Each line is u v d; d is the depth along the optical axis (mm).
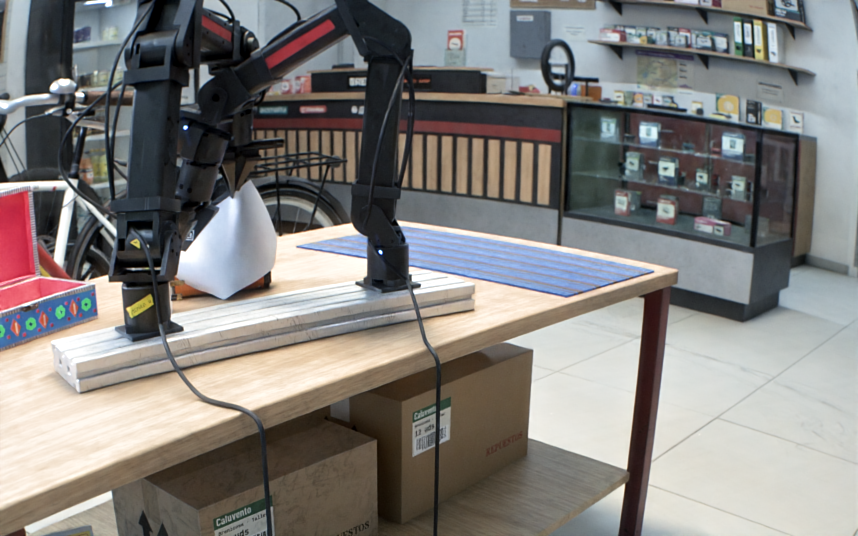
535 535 1613
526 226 4212
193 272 1359
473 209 4380
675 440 2475
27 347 1190
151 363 1044
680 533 1993
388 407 1554
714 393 2845
